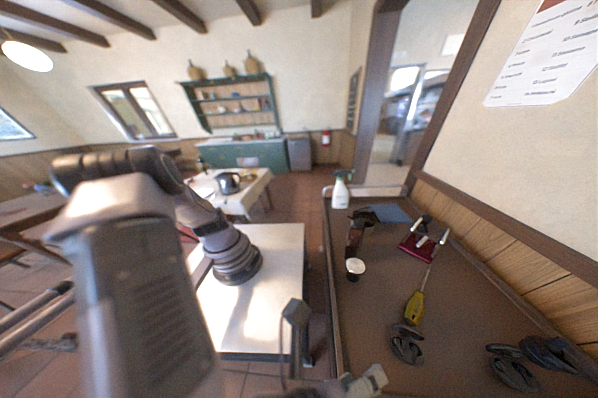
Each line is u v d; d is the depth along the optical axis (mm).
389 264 507
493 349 300
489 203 492
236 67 2621
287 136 3312
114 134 3587
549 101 360
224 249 505
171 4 1775
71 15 1996
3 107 2784
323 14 2168
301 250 712
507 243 450
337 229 676
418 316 354
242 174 1629
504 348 281
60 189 128
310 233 1642
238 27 2313
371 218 654
